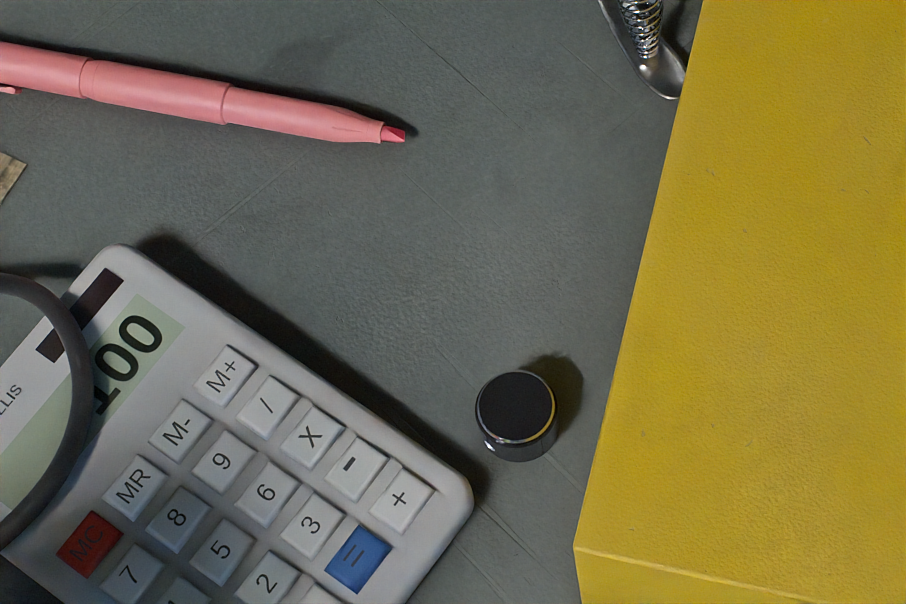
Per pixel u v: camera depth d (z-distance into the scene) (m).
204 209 0.604
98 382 0.562
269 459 0.550
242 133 0.614
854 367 0.491
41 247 0.604
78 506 0.548
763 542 0.474
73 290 0.574
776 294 0.502
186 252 0.598
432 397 0.569
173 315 0.569
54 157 0.617
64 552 0.540
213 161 0.611
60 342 0.568
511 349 0.573
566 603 0.539
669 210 0.515
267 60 0.624
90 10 0.640
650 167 0.594
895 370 0.489
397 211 0.596
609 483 0.485
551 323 0.575
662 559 0.475
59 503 0.549
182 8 0.636
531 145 0.601
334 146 0.608
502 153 0.601
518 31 0.619
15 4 0.644
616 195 0.591
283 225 0.598
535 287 0.581
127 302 0.572
